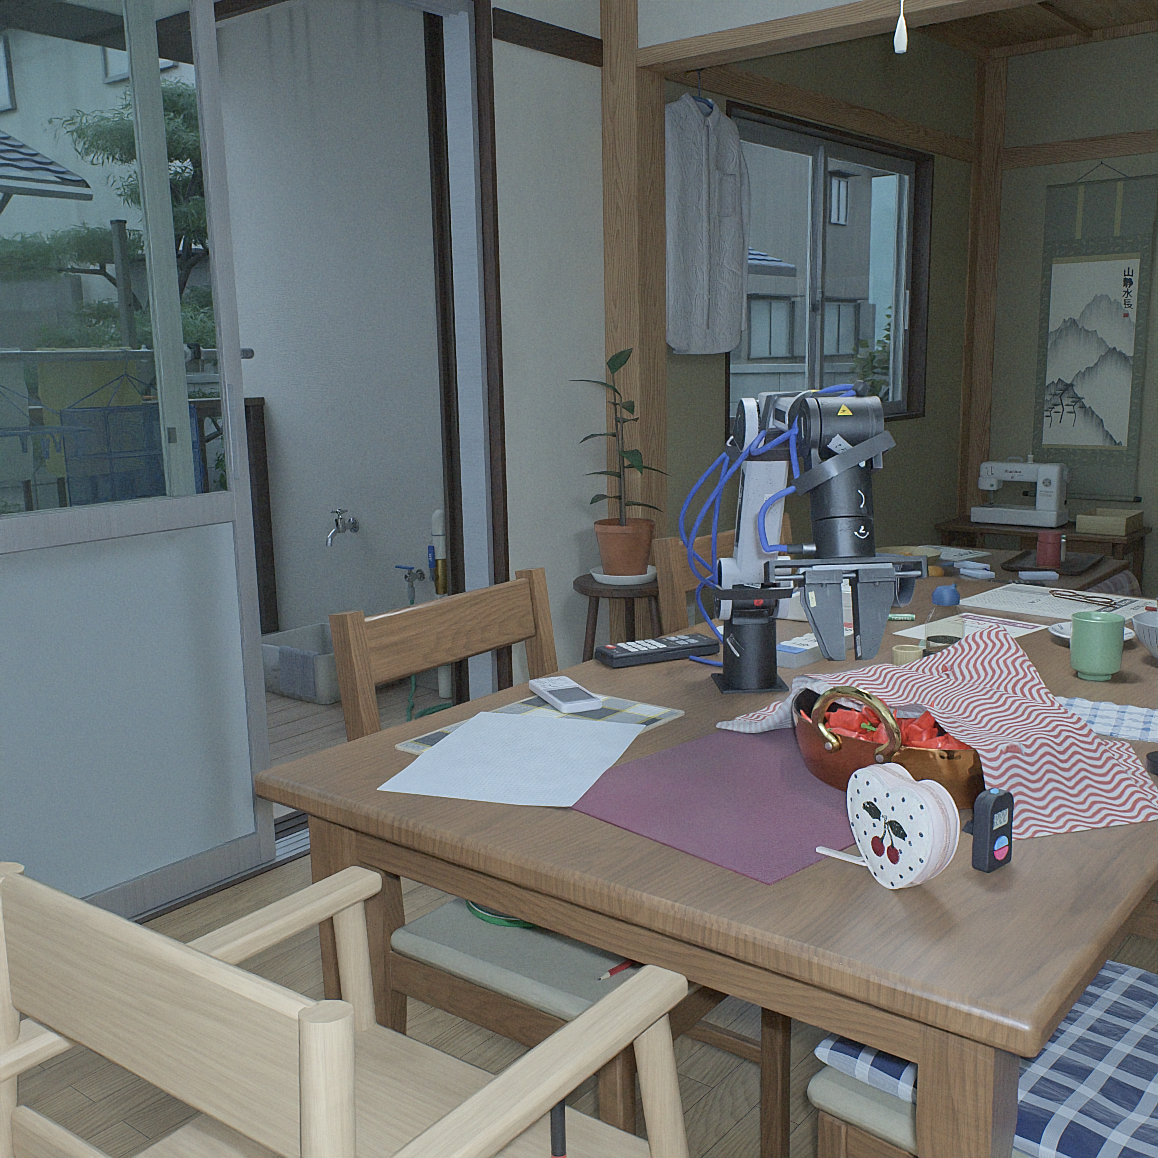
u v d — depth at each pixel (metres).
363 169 4.048
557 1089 0.805
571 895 1.062
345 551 4.419
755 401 1.397
